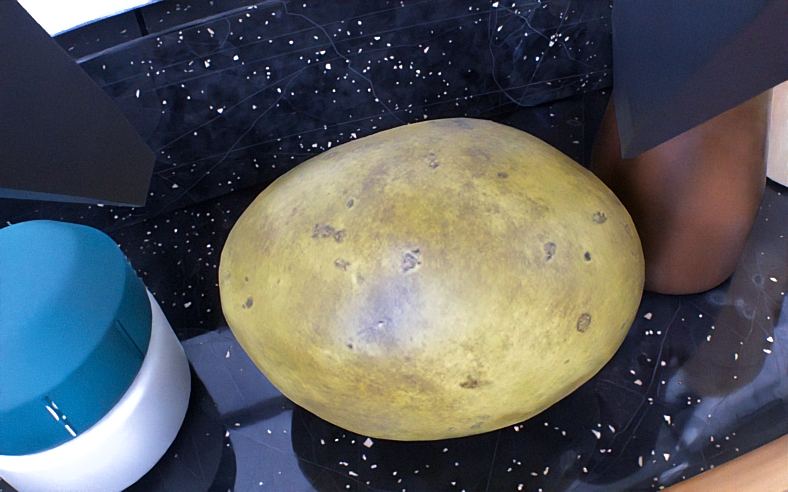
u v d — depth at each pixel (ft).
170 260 0.680
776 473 0.375
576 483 0.453
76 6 0.573
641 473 0.451
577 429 0.487
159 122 0.658
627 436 0.477
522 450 0.480
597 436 0.480
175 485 0.478
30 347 0.375
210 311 0.619
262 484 0.476
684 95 0.166
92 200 0.298
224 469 0.488
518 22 0.739
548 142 0.777
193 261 0.675
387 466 0.481
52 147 0.268
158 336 0.487
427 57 0.729
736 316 0.550
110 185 0.305
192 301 0.631
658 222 0.519
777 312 0.547
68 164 0.277
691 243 0.521
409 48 0.713
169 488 0.476
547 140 0.780
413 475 0.473
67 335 0.391
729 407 0.482
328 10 0.647
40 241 0.434
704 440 0.463
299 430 0.511
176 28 0.600
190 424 0.522
